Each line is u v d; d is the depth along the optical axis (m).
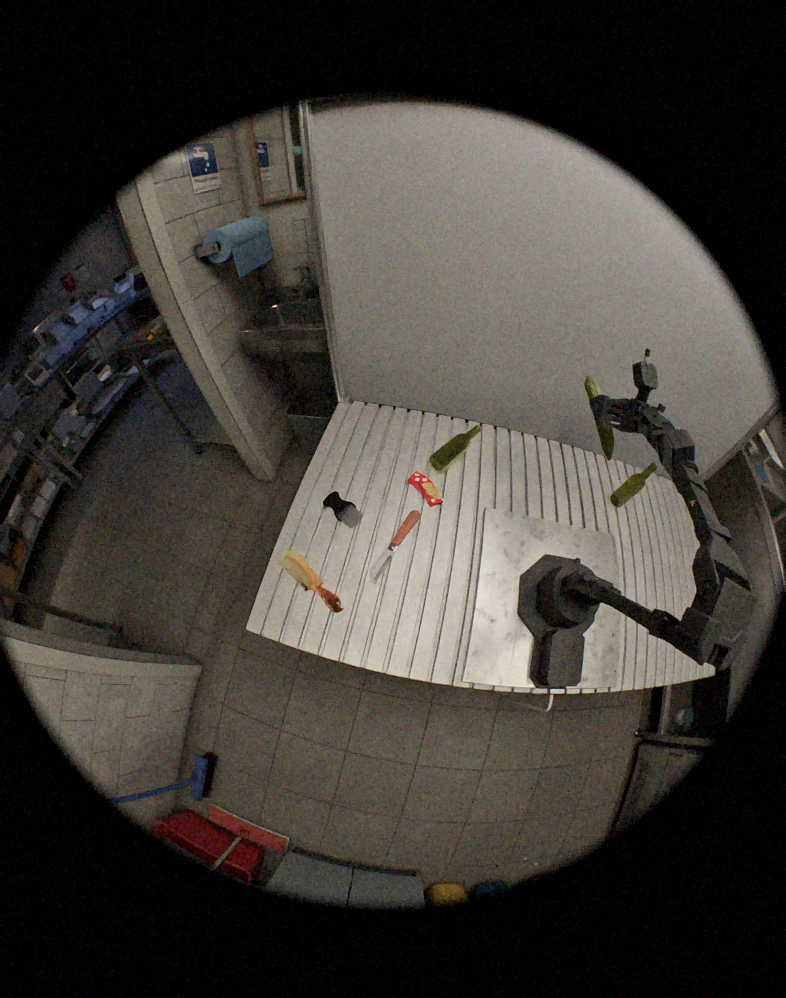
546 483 0.706
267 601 0.565
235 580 1.278
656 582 0.548
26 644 0.257
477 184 0.282
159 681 0.766
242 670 1.064
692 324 0.310
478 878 0.482
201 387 0.954
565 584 0.463
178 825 0.478
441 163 0.259
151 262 0.468
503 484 0.705
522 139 0.172
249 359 1.088
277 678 1.058
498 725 0.940
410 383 0.753
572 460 0.746
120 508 1.479
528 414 0.732
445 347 0.628
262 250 0.721
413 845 0.640
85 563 1.265
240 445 1.279
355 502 0.683
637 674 0.439
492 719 0.957
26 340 1.313
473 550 0.623
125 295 1.476
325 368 1.385
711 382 0.381
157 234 0.402
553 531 0.622
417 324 0.591
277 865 0.528
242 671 1.062
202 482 1.565
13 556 0.970
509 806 0.717
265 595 0.572
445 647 0.519
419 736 0.938
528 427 0.772
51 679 0.308
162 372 2.279
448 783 0.815
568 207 0.260
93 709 0.425
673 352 0.393
